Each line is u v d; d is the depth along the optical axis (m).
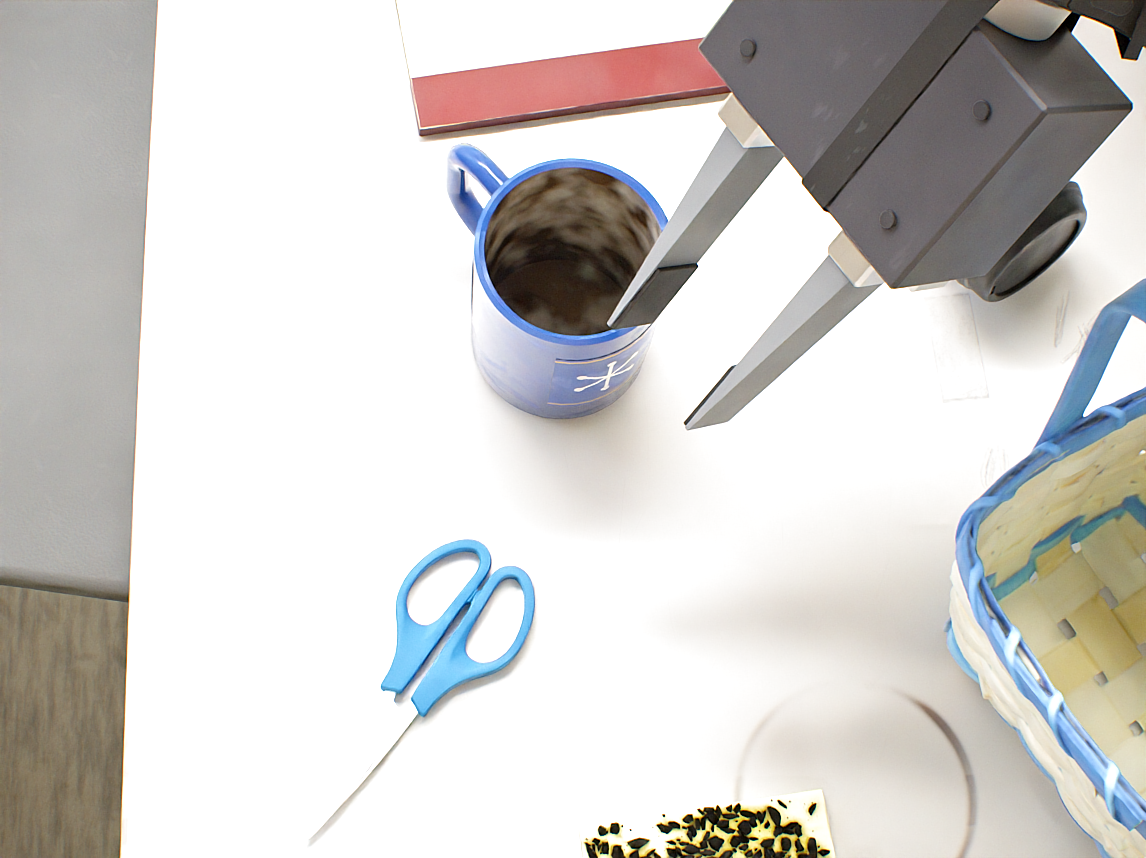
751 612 1.042
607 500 1.053
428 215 1.089
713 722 1.025
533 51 1.111
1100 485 1.022
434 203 1.091
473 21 1.114
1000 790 1.025
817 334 0.888
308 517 1.040
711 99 1.119
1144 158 1.127
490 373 1.046
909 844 1.014
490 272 1.046
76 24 1.419
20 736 1.739
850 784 1.021
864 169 0.823
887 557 1.054
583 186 1.013
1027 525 1.003
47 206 1.381
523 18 1.116
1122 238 1.113
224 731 1.007
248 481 1.043
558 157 1.103
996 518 0.972
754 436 1.067
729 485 1.059
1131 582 1.055
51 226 1.377
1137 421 0.984
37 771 1.732
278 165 1.091
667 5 1.124
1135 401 0.967
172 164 1.087
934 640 1.044
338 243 1.081
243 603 1.025
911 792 1.022
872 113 0.817
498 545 1.042
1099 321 0.875
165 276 1.070
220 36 1.110
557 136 1.106
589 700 1.024
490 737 1.015
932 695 1.036
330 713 1.013
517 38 1.113
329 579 1.032
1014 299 1.098
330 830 0.997
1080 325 1.097
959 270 0.846
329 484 1.045
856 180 0.826
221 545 1.033
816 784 1.020
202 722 1.007
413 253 1.082
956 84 0.796
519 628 1.031
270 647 1.020
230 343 1.062
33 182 1.385
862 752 1.026
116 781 1.735
